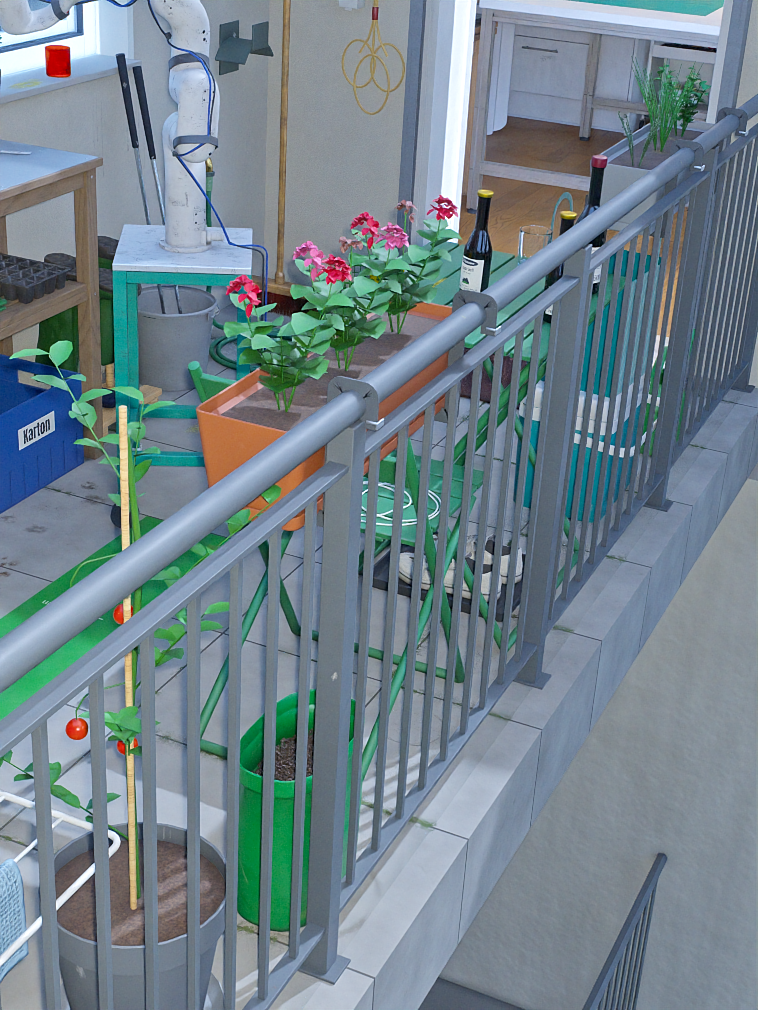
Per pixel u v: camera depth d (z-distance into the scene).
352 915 2.595
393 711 3.152
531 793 3.169
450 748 2.875
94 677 1.578
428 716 2.689
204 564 1.795
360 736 2.385
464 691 2.881
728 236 4.133
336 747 2.265
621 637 3.643
